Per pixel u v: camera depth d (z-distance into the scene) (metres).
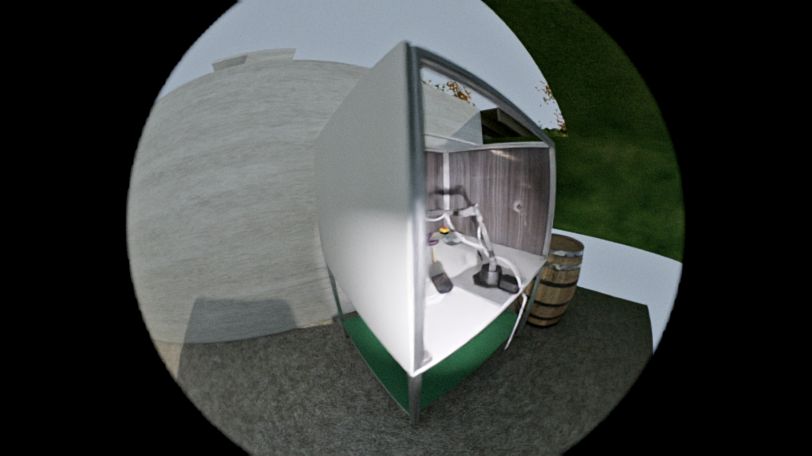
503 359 1.153
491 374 1.031
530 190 1.231
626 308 0.920
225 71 0.620
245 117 0.973
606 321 0.990
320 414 0.676
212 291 0.964
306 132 1.367
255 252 1.261
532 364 0.994
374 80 0.367
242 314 1.175
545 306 1.316
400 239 0.375
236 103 0.864
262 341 1.235
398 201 0.360
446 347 0.563
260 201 1.241
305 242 1.549
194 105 0.527
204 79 0.471
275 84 1.042
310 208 1.533
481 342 1.180
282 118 1.197
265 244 1.316
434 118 2.199
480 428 0.566
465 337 0.600
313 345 1.373
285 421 0.499
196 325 0.755
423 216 0.363
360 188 0.509
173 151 0.506
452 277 1.069
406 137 0.310
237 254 1.149
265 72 0.926
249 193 1.165
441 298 0.860
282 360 1.093
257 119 1.054
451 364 1.016
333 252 0.976
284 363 1.067
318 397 0.827
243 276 1.194
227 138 0.917
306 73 1.182
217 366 0.635
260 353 1.075
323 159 0.903
